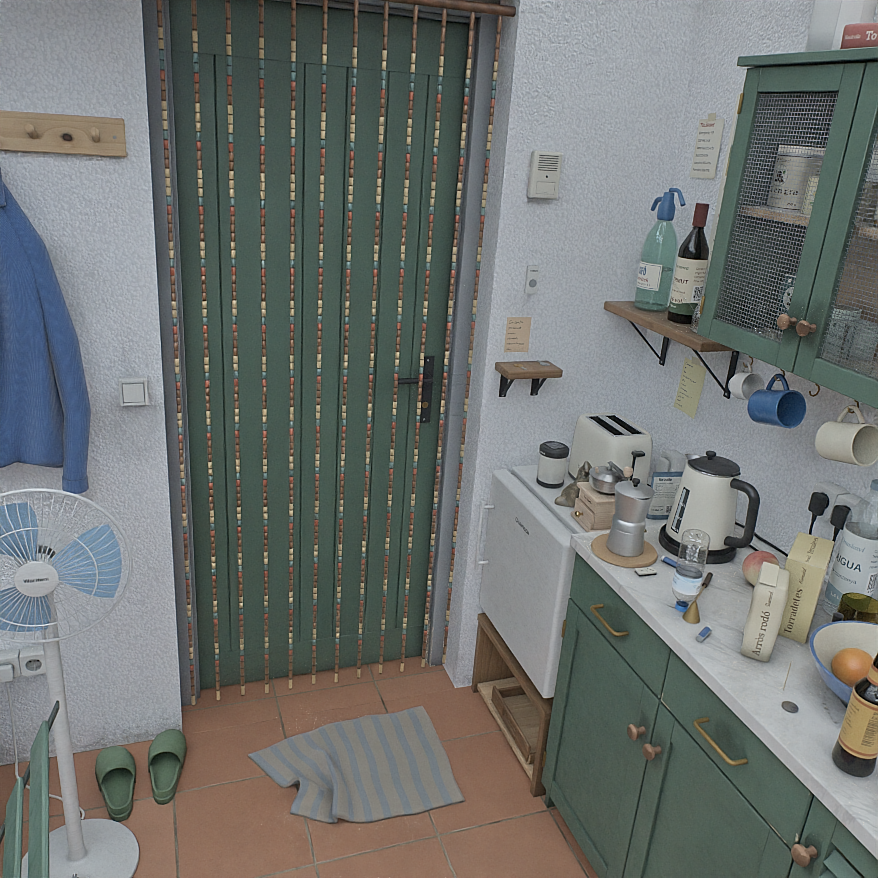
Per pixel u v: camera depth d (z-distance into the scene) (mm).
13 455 1898
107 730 2353
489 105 2180
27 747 2289
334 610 2680
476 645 2661
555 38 2044
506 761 2433
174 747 2290
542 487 2317
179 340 2140
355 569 2648
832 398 1805
